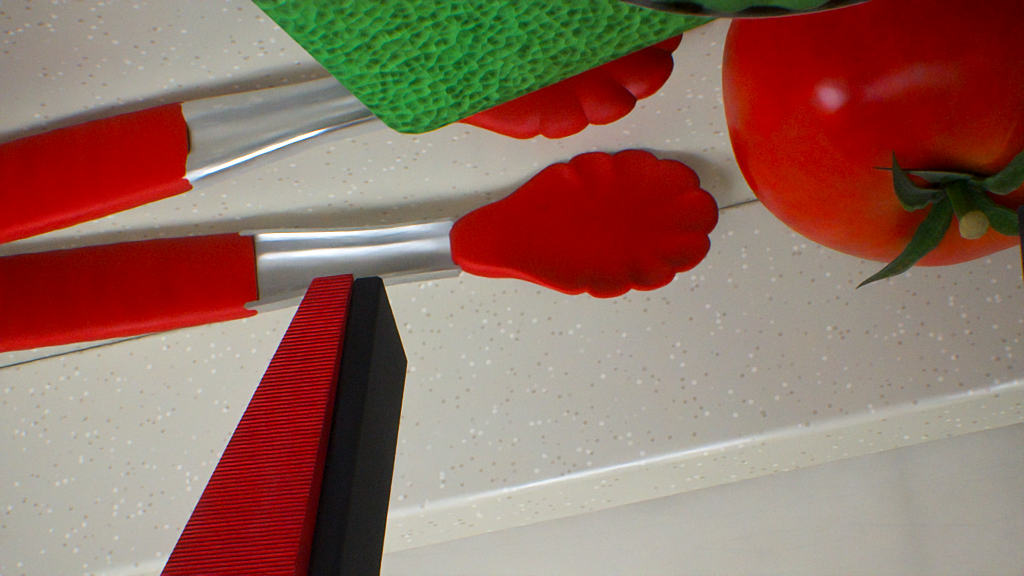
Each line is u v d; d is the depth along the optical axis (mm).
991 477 500
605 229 481
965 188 424
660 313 499
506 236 479
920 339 485
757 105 420
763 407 486
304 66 454
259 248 484
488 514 497
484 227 480
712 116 481
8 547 509
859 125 409
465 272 513
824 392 484
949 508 499
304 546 162
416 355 507
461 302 510
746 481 511
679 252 477
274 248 484
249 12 439
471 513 495
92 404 519
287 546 161
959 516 498
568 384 497
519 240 479
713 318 496
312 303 180
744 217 504
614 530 513
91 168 444
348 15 373
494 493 491
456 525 499
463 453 496
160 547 501
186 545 163
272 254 484
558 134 427
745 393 488
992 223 429
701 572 505
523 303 507
